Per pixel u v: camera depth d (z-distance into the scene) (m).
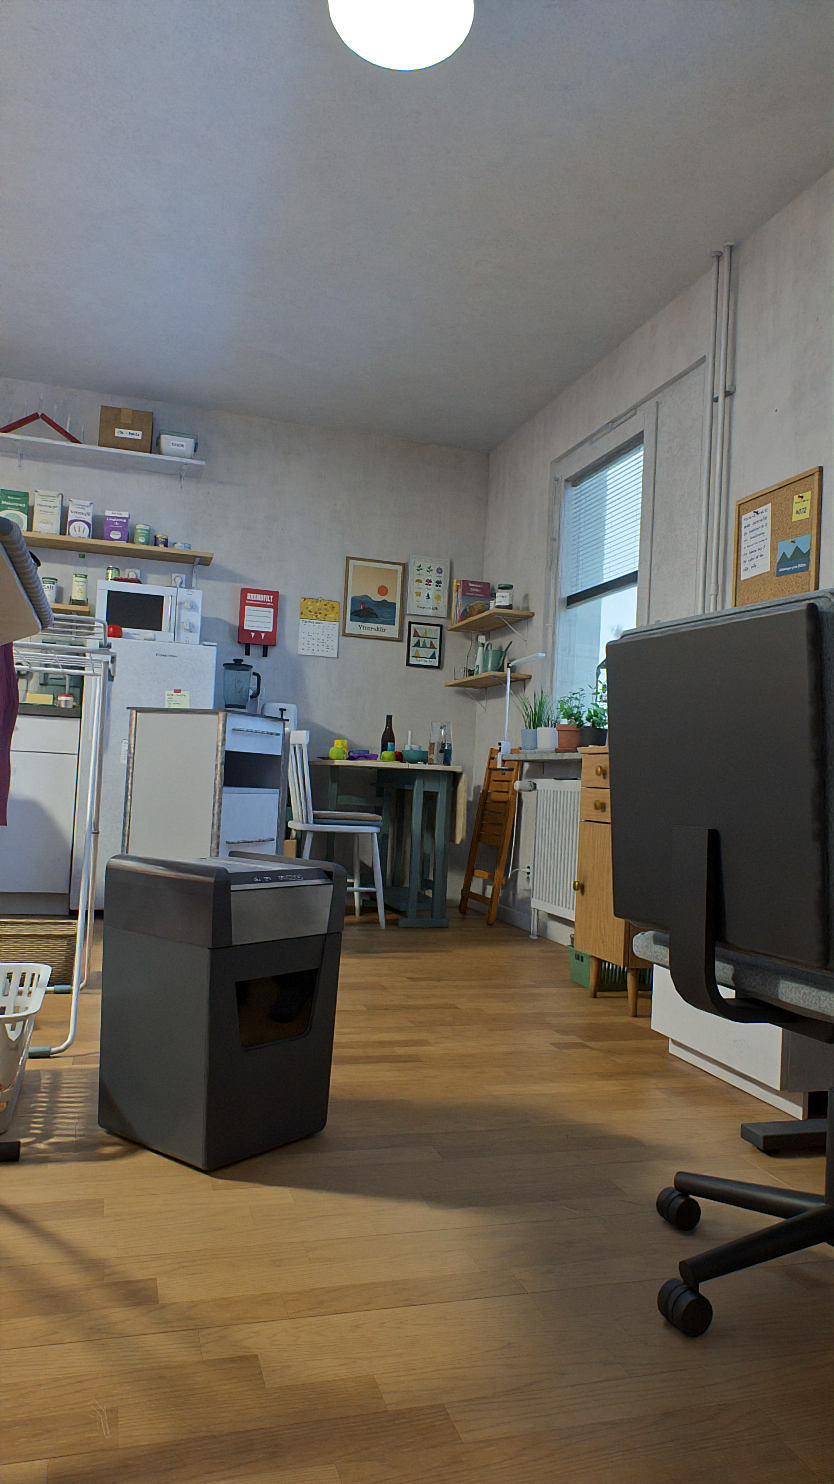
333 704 5.281
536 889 4.358
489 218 3.269
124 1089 1.764
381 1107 2.028
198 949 1.654
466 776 4.590
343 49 2.545
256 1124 1.722
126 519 4.844
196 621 4.613
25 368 4.717
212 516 5.117
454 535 5.502
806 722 1.093
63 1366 1.101
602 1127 1.976
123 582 4.522
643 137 2.826
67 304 4.037
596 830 3.133
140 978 1.743
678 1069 2.424
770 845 1.148
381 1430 1.020
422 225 3.331
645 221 3.240
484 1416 1.051
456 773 4.677
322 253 3.542
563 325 3.996
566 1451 1.003
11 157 3.074
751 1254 1.271
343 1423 1.028
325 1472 0.954
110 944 1.796
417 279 3.690
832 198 2.909
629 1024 2.869
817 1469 0.995
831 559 2.818
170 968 1.695
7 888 4.255
